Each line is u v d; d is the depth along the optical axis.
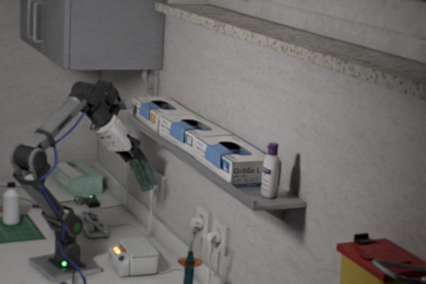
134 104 2.612
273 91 2.055
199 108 2.469
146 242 2.564
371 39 1.897
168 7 2.549
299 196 1.963
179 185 2.636
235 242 2.287
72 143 3.368
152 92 2.757
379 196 1.676
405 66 1.679
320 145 1.869
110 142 2.540
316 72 1.872
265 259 2.132
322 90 1.852
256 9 2.394
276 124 2.049
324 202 1.865
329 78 1.824
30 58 3.207
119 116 3.149
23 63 3.201
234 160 1.991
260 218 2.147
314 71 1.879
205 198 2.457
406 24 1.750
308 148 1.917
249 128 2.181
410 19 1.737
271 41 1.971
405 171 1.597
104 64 2.636
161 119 2.385
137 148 2.545
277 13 2.285
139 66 2.687
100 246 2.693
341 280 1.599
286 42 1.911
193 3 2.677
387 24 1.808
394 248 1.593
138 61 2.681
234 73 2.247
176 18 2.600
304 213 1.946
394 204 1.633
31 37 2.878
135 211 2.981
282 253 2.049
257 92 2.132
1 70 3.172
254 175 2.010
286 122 2.004
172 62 2.645
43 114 3.286
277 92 2.037
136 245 2.535
